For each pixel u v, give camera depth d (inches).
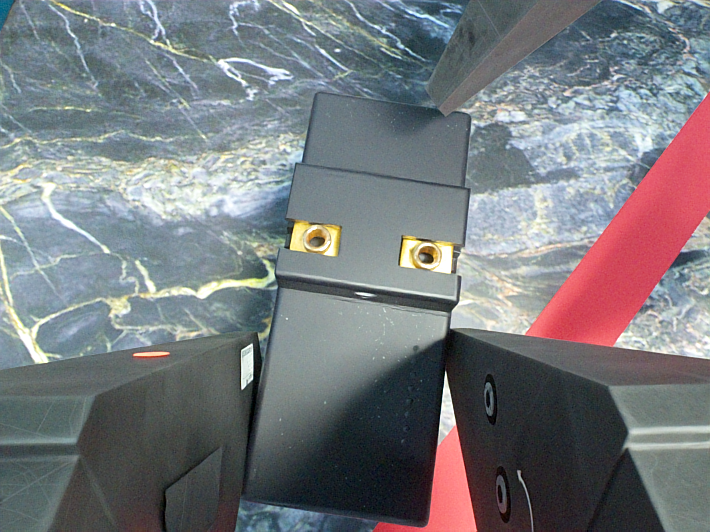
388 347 5.01
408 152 5.50
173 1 7.98
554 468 2.61
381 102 5.63
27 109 7.48
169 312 6.85
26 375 2.56
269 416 4.83
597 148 7.62
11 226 7.06
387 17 8.03
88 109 7.51
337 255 4.94
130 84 7.62
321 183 4.99
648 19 8.18
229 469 4.17
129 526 2.29
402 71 7.81
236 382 4.47
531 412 2.94
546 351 3.26
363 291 4.80
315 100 5.62
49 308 6.81
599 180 7.50
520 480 3.15
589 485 2.22
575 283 7.11
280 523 6.29
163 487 2.72
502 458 3.53
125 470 2.27
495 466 3.71
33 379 2.43
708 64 8.02
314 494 4.68
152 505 2.56
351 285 4.78
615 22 8.15
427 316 5.09
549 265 7.17
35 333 6.73
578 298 7.07
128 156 7.35
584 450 2.27
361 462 4.76
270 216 7.21
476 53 4.25
